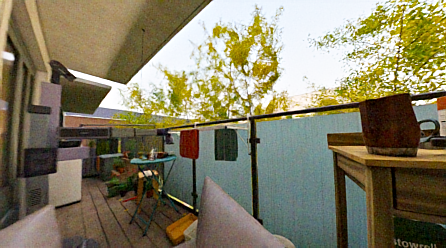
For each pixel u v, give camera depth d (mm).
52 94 927
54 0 1407
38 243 278
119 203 1806
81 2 1479
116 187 2060
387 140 338
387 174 311
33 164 684
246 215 332
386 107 345
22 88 1815
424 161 262
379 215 316
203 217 433
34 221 306
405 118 318
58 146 871
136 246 1066
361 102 380
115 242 1101
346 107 709
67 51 2298
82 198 1937
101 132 1001
